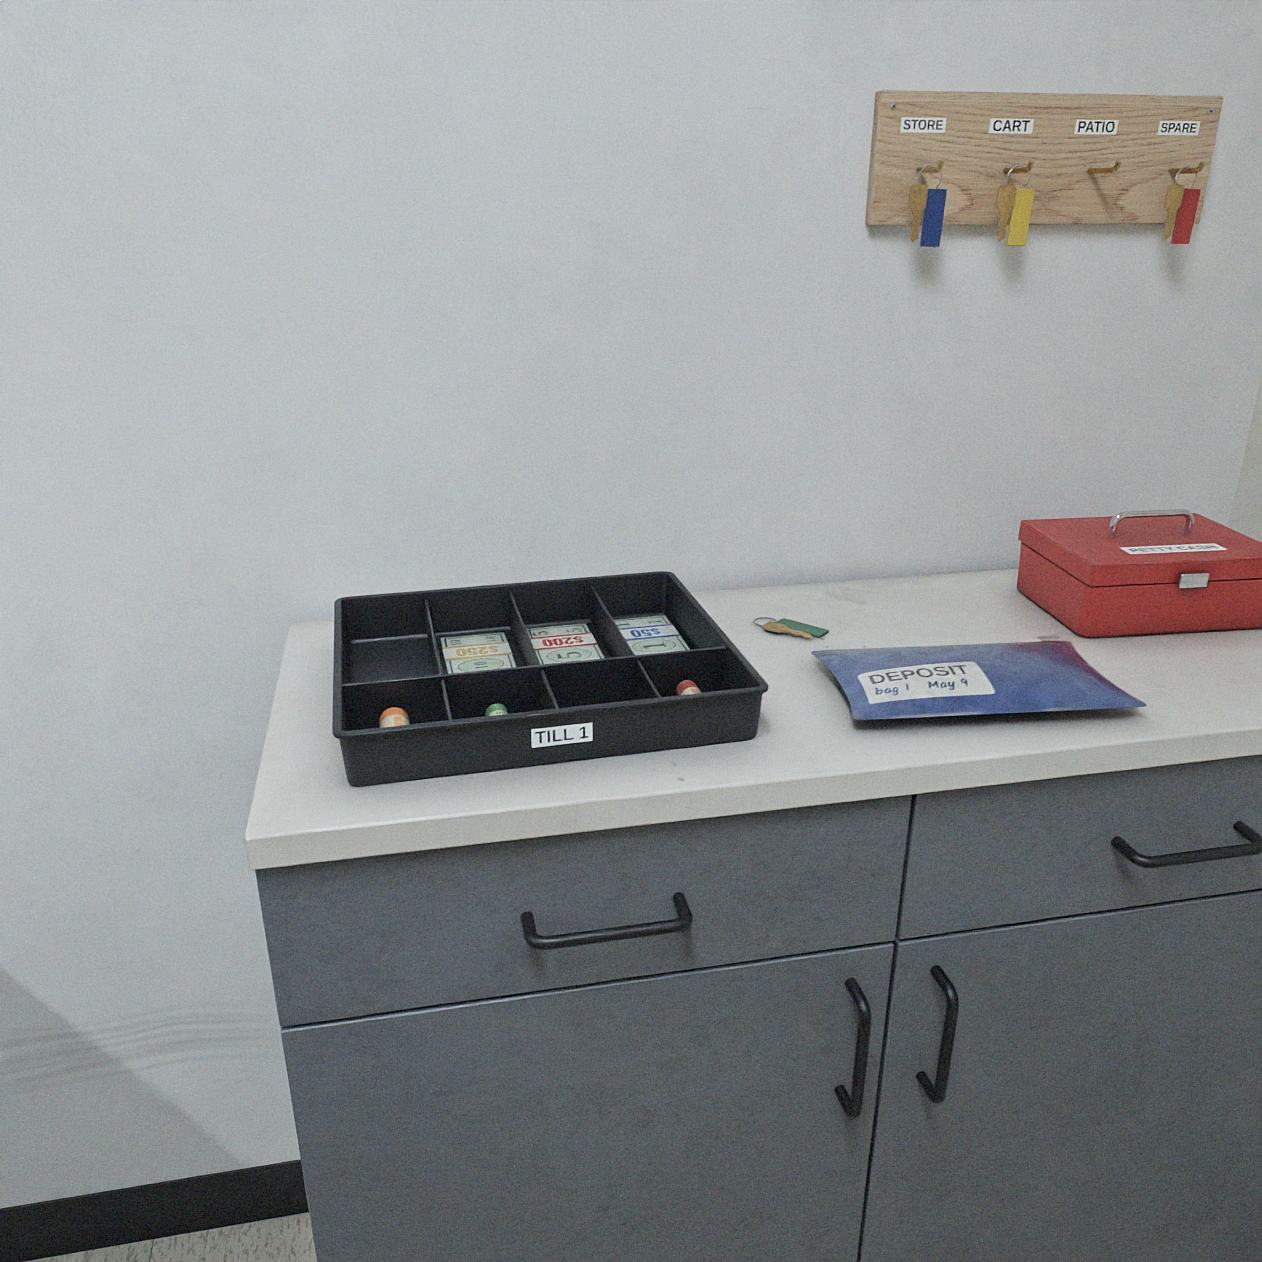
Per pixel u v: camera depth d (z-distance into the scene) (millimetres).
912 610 1210
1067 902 1001
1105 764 932
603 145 1076
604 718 881
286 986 860
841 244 1162
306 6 981
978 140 1135
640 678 964
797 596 1250
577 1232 1034
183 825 1262
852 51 1091
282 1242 1480
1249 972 1090
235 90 994
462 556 1208
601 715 879
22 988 1300
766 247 1147
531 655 1004
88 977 1313
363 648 1100
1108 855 989
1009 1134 1109
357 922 851
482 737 861
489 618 1140
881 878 944
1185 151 1185
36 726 1182
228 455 1115
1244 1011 1111
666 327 1158
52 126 976
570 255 1110
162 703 1201
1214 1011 1102
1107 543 1160
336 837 805
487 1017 913
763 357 1192
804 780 873
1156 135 1172
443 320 1108
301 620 1198
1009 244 1155
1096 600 1113
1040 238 1205
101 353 1055
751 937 939
